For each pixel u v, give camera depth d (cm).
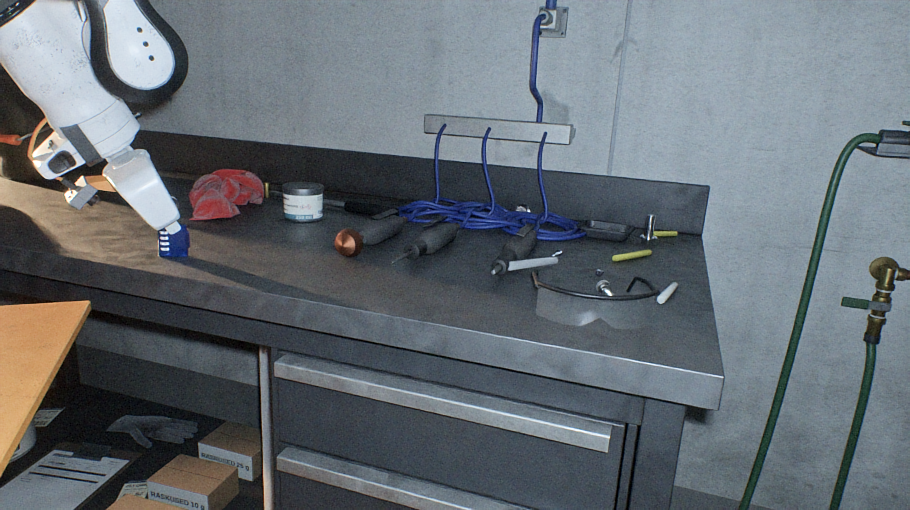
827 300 124.4
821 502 134.3
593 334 72.1
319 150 149.3
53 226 105.3
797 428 132.2
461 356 72.6
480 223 119.7
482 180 137.7
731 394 135.0
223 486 142.0
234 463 153.4
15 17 69.1
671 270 99.7
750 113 120.9
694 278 96.1
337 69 147.0
